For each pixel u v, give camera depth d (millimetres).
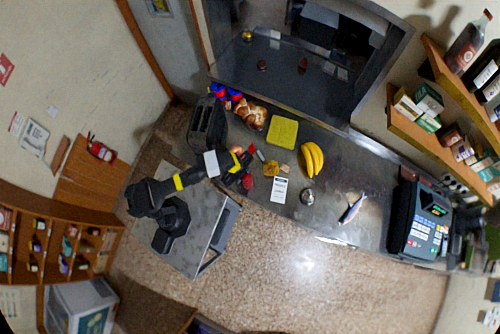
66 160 893
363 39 2814
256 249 1550
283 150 979
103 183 1400
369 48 2707
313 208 853
